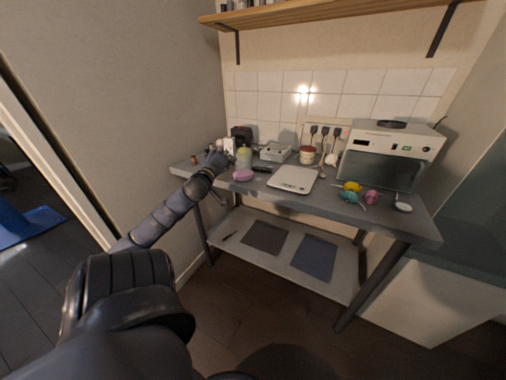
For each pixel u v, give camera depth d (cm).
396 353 90.4
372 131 59.4
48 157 49.1
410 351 91.1
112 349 11.4
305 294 115.3
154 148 76.5
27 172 266.4
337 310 107.3
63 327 16.3
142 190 76.6
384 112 77.3
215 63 95.3
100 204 65.3
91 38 50.6
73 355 10.5
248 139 102.8
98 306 15.9
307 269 97.6
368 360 88.0
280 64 86.3
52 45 44.6
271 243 113.2
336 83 79.8
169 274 21.8
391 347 92.4
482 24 55.6
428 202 63.3
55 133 49.2
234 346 92.4
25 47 41.2
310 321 102.3
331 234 121.2
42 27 42.6
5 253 141.2
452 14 56.9
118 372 10.3
